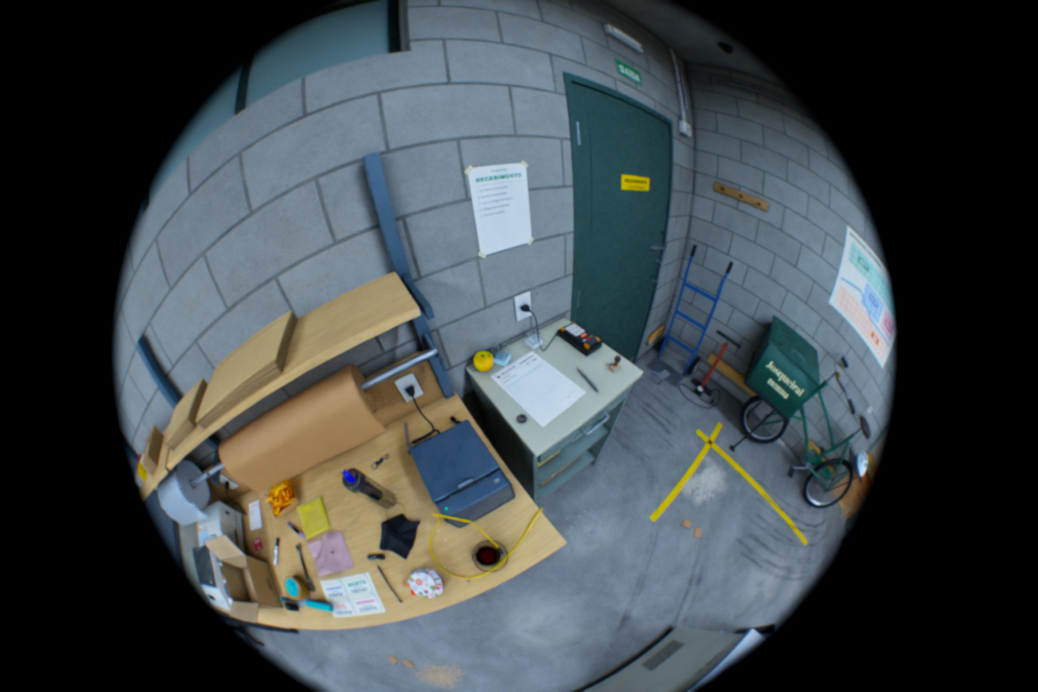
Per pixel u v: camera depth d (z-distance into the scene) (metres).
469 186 0.621
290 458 0.467
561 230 0.893
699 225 1.398
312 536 0.520
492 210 0.704
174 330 0.224
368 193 0.486
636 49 0.365
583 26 0.267
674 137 0.875
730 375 1.635
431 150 0.499
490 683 0.375
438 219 0.636
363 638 0.547
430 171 0.537
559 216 0.849
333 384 0.509
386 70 0.266
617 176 0.870
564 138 0.651
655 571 0.866
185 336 0.269
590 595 0.859
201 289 0.278
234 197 0.244
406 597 0.416
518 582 0.995
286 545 0.458
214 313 0.340
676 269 1.729
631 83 0.547
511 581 1.004
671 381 1.947
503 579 0.473
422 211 0.597
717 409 1.622
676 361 2.120
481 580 0.473
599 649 0.523
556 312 1.146
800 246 0.646
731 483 1.116
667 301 1.942
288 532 0.506
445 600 0.420
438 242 0.677
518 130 0.568
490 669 0.483
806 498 0.564
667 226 1.303
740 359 1.507
